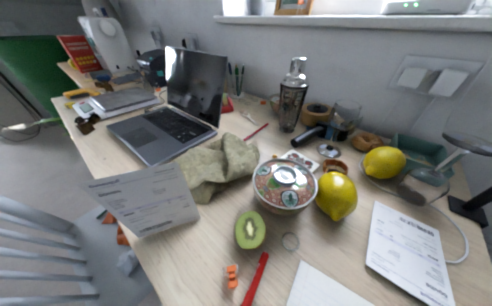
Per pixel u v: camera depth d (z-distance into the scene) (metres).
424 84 0.420
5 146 1.594
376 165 0.350
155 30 1.111
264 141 0.495
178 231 0.278
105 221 0.569
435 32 0.372
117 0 1.245
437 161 0.415
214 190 0.323
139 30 1.268
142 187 0.206
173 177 0.215
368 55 0.467
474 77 0.368
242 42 0.718
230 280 0.217
